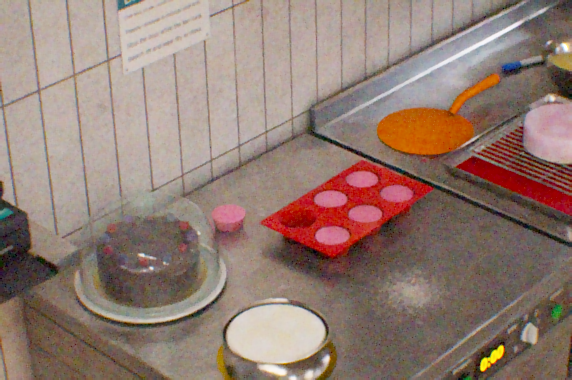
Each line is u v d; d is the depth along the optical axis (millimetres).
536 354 2516
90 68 2431
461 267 2474
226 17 2641
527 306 2421
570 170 2747
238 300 2406
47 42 2336
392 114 2968
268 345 2208
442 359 2258
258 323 2259
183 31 2566
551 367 2585
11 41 2277
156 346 2298
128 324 2352
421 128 2911
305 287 2434
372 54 3022
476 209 2641
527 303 2417
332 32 2894
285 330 2240
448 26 3201
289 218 2595
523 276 2444
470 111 2985
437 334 2306
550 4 3458
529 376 2526
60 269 2216
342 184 2665
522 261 2485
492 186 2674
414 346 2280
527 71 3147
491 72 3146
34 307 2459
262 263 2502
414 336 2304
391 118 2952
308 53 2859
